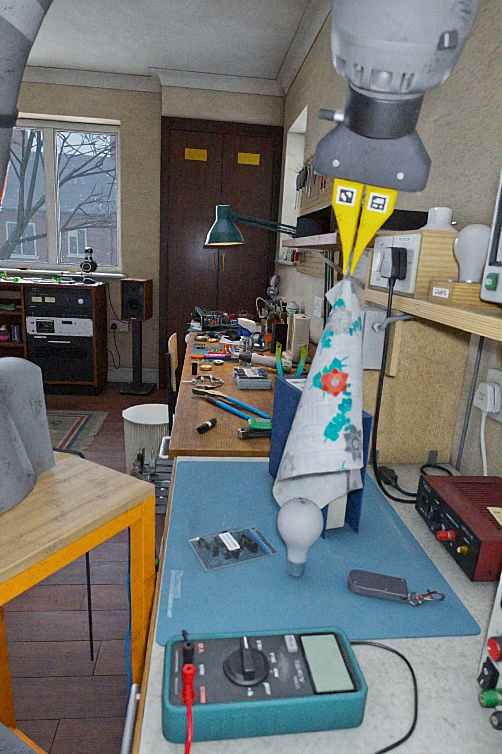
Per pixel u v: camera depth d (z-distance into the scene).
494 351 0.934
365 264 1.695
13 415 0.620
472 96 1.032
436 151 1.192
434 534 0.751
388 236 0.811
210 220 3.736
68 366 3.665
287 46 2.900
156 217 3.885
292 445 0.539
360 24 0.324
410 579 0.637
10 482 0.577
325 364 0.530
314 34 2.593
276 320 2.493
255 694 0.417
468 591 0.622
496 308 0.620
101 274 3.924
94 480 0.658
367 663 0.501
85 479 0.660
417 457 1.014
